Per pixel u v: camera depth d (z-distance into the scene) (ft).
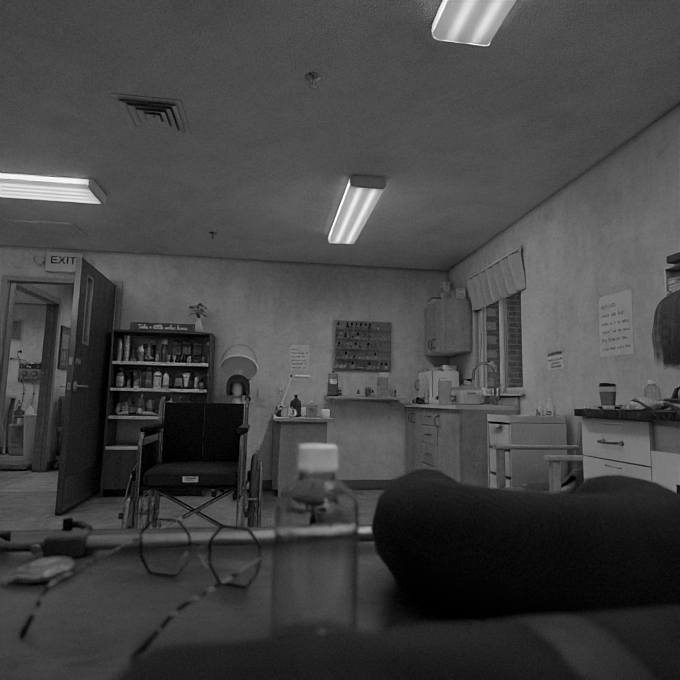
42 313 26.383
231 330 16.904
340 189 11.397
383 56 6.978
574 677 0.497
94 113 8.520
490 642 0.541
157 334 16.020
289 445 12.998
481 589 1.143
